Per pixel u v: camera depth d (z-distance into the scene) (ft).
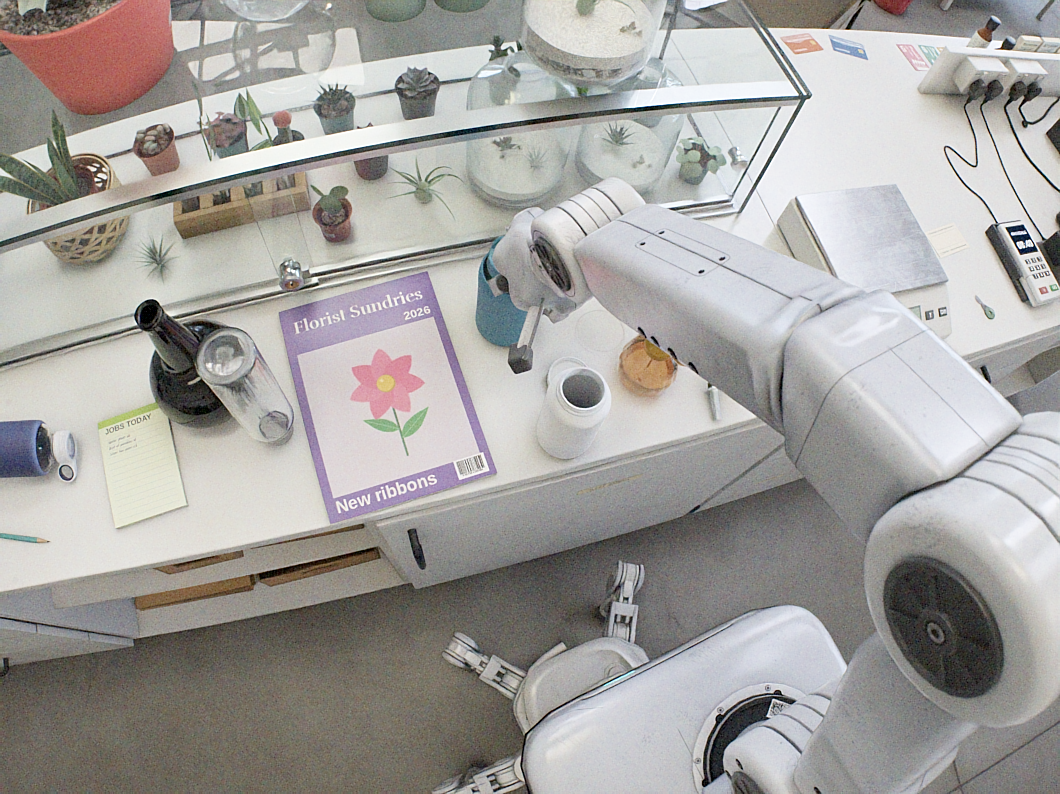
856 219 3.251
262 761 4.672
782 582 5.712
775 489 6.044
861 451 0.817
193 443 2.699
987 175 3.922
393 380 2.880
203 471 2.659
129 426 2.662
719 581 5.666
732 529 5.858
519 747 4.973
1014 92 3.992
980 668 0.642
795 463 0.972
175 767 4.531
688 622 5.503
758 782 1.359
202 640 4.985
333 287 3.052
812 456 0.924
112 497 2.535
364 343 2.930
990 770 5.125
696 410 3.011
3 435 2.338
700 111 2.630
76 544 2.458
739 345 1.005
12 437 2.347
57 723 4.490
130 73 2.144
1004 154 4.052
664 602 5.551
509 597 5.440
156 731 4.623
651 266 1.223
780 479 5.295
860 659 0.938
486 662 4.472
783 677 1.881
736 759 1.444
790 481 5.665
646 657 4.487
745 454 3.707
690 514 5.873
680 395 3.030
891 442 0.771
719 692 1.850
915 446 0.752
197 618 4.734
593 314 3.140
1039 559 0.582
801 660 1.911
